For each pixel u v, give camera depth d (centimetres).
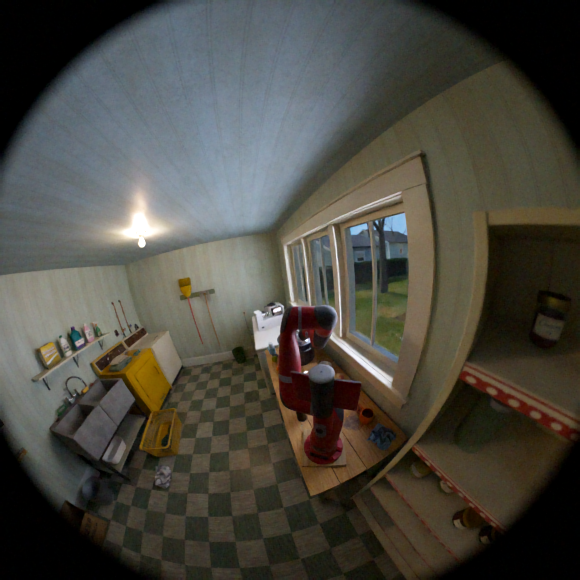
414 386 51.1
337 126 37.8
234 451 105.5
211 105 21.8
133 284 202.1
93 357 94.5
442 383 37.4
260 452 106.3
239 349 285.9
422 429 18.6
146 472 53.4
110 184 31.1
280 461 96.3
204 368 255.8
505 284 16.5
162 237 134.8
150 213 74.8
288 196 112.2
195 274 240.7
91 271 111.8
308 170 73.7
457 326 33.4
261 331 213.0
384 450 45.5
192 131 29.4
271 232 264.1
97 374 92.1
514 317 14.2
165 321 235.3
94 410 49.3
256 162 59.7
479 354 12.7
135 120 14.2
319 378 39.4
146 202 60.2
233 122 31.4
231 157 51.3
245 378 228.4
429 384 43.3
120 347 143.5
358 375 97.9
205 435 120.5
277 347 175.1
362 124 35.0
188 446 101.4
